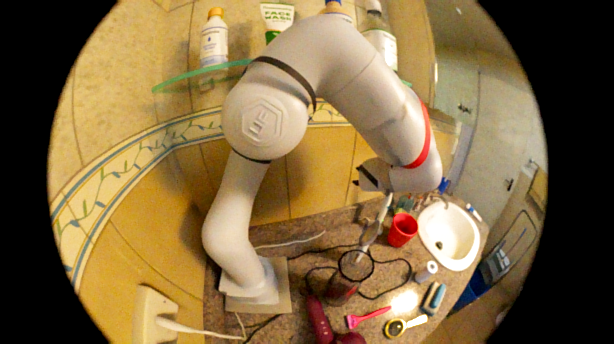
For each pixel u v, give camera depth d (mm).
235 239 192
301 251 451
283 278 357
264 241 470
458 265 245
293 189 417
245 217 237
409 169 174
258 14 172
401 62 259
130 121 114
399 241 386
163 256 160
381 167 222
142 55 89
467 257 246
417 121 111
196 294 205
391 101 100
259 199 403
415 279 288
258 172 270
